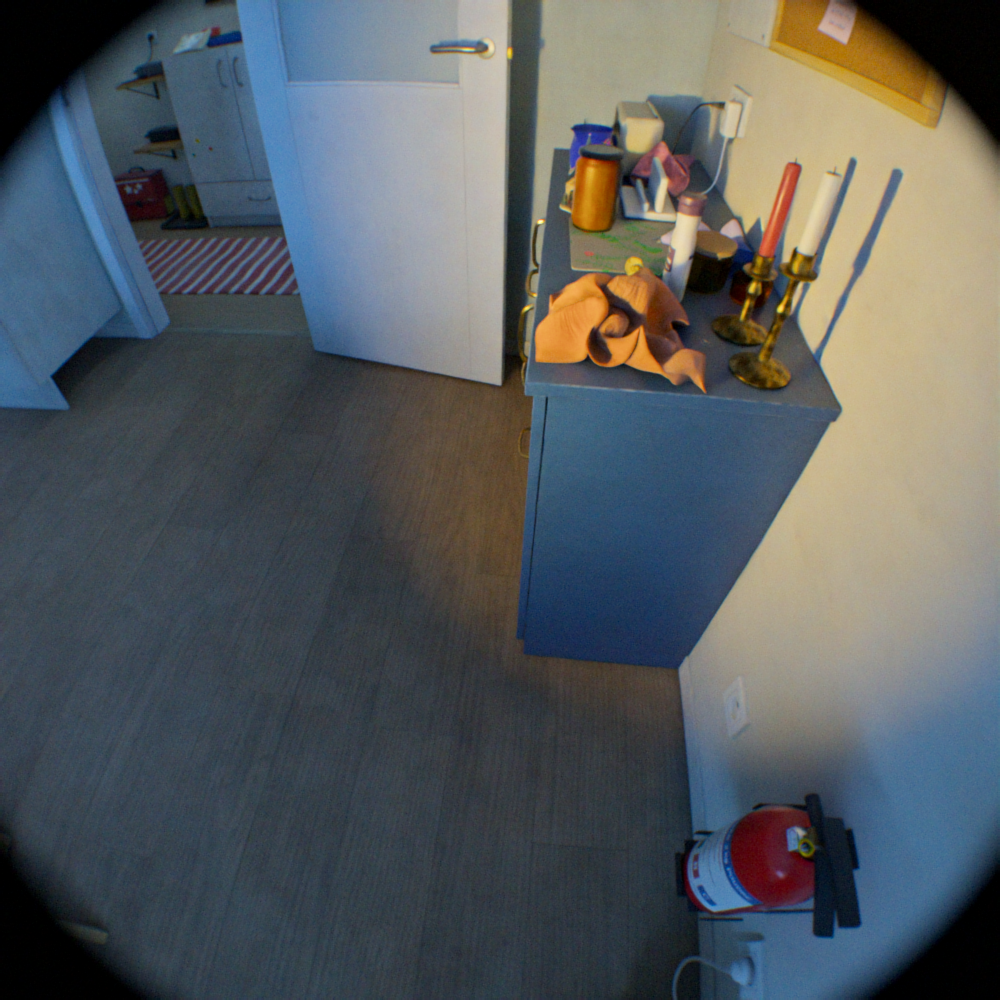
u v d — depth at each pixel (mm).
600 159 899
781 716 749
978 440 426
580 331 720
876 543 571
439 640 1309
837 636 631
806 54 715
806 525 738
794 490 783
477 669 1261
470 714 1190
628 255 937
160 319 2238
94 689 1189
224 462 1709
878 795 507
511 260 1852
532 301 1962
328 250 1777
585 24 1304
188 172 3129
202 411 1882
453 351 1940
